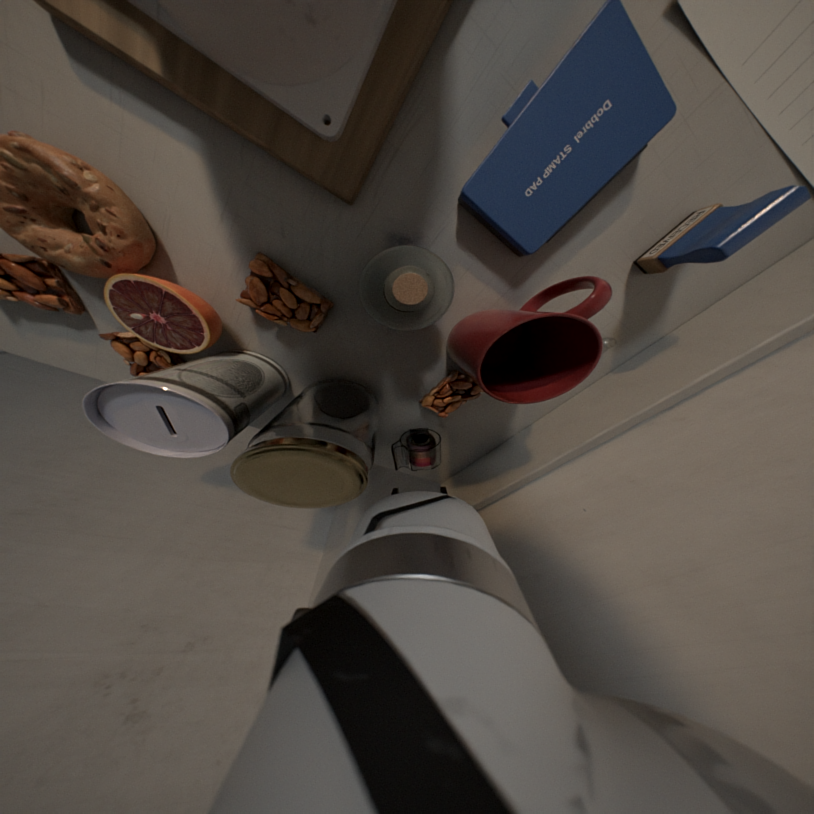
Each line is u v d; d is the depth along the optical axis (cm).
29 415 59.0
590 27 11.4
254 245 17.5
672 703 13.3
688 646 14.0
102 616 39.5
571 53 11.9
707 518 16.3
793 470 14.8
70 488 51.1
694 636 14.0
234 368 18.5
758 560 13.9
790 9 12.3
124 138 14.0
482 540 10.1
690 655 13.8
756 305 19.1
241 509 64.6
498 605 6.1
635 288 20.7
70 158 13.1
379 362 23.9
